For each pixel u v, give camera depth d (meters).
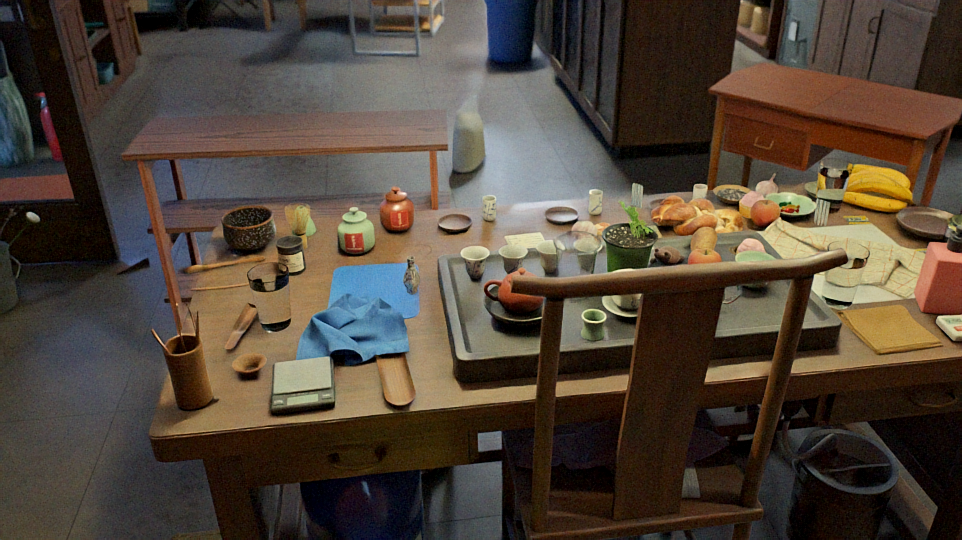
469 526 2.140
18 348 2.862
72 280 3.263
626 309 1.607
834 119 3.051
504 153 4.368
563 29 5.049
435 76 5.584
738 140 3.415
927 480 2.007
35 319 3.021
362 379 1.511
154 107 5.089
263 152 2.291
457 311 1.612
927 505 2.185
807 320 1.590
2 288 3.021
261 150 2.288
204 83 5.508
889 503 2.134
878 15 4.534
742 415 2.212
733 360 1.548
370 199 2.600
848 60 4.869
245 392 1.482
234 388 1.492
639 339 1.308
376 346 1.576
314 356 1.573
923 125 2.959
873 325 1.632
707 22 3.959
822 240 1.937
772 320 1.592
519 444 1.742
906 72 4.347
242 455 1.460
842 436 2.055
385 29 6.527
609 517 1.564
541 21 5.961
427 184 4.031
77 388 2.663
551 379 1.327
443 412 1.438
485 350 1.517
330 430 1.422
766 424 1.464
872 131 3.041
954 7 4.093
